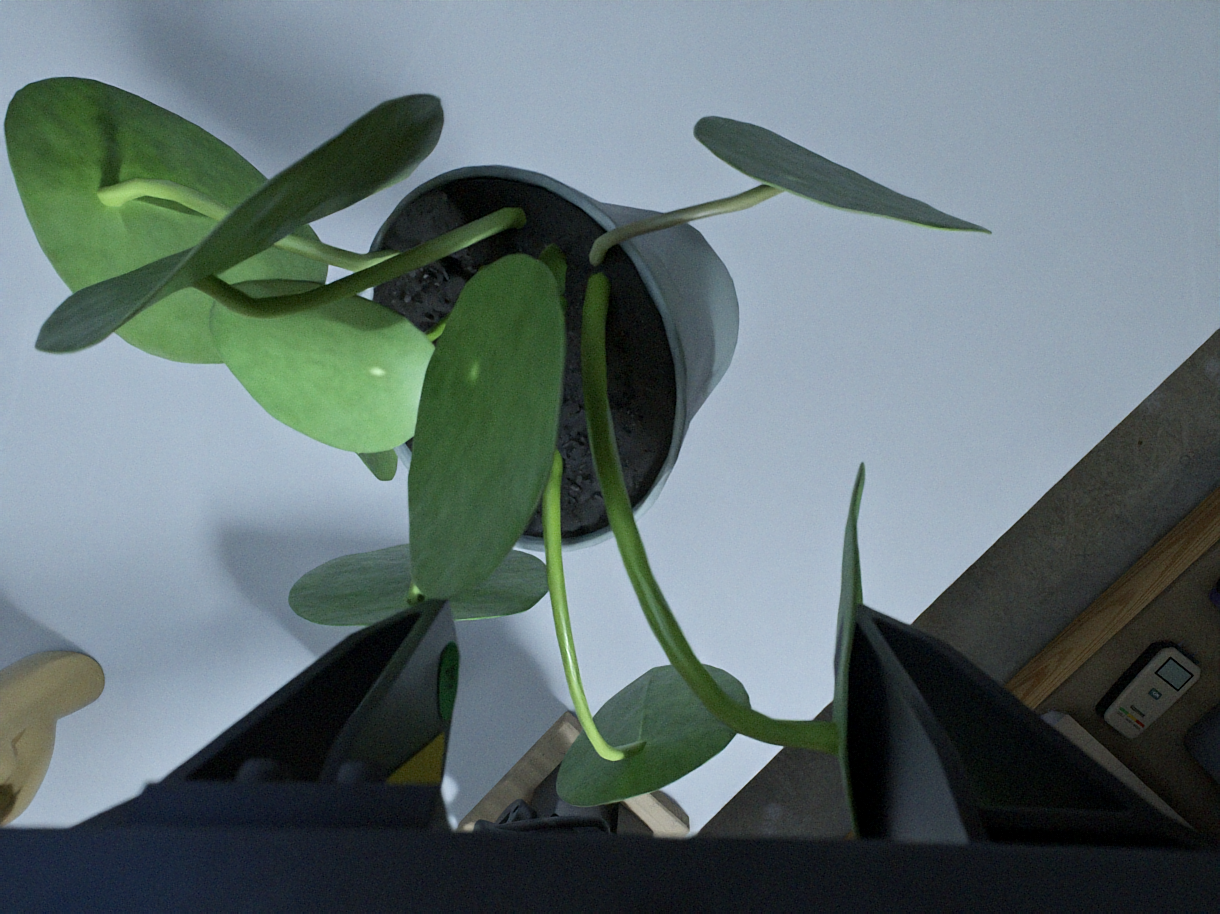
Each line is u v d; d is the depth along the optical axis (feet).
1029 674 3.945
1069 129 1.583
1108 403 1.661
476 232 0.558
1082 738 3.411
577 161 1.622
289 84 1.618
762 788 4.633
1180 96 1.568
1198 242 1.607
